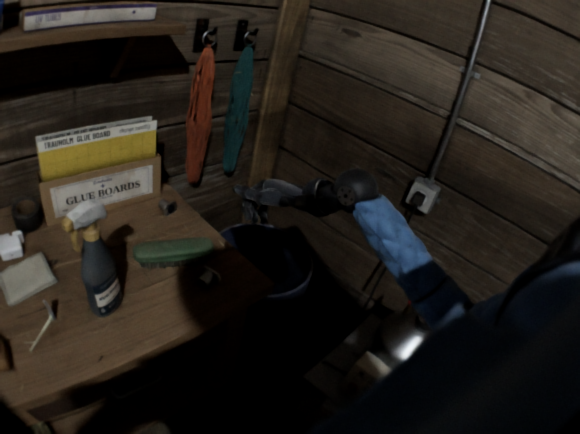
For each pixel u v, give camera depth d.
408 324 0.887
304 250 1.424
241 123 1.331
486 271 1.030
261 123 1.388
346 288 1.452
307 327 1.643
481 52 0.914
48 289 0.563
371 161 1.254
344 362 1.033
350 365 1.024
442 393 0.107
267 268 1.604
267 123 1.412
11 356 0.383
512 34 0.834
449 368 0.123
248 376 1.315
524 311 0.148
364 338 1.142
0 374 0.334
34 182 0.773
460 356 0.129
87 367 0.450
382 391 0.112
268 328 1.251
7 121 0.649
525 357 0.082
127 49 0.744
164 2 0.877
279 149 1.547
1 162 0.668
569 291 0.125
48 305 0.486
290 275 1.532
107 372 0.464
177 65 1.019
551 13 0.732
